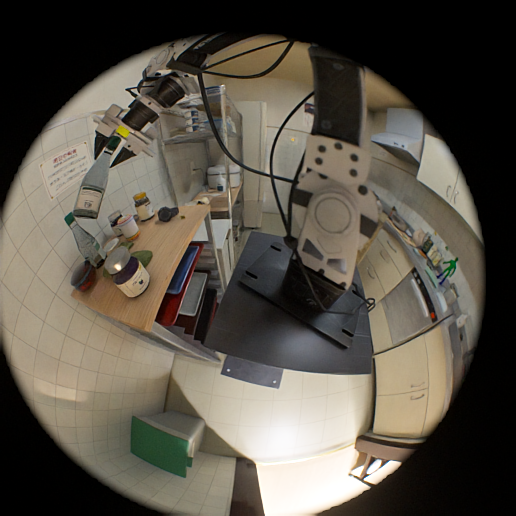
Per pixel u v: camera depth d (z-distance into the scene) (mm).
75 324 243
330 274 134
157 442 274
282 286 207
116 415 276
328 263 132
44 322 112
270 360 158
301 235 131
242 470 293
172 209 383
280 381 839
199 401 759
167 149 574
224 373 896
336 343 160
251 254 275
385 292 790
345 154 54
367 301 175
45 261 128
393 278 701
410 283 510
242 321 193
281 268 238
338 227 96
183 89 73
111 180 318
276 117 1017
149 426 328
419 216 521
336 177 72
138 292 224
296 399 742
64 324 195
